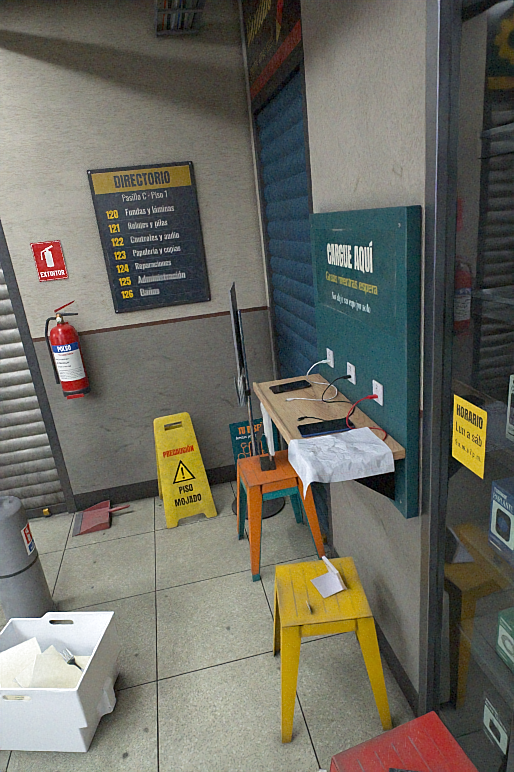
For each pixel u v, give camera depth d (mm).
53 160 2456
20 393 2795
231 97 2532
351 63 1312
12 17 2243
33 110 2373
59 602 2332
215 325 2889
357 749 1132
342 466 1251
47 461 2957
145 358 2864
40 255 2574
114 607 2264
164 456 2783
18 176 2446
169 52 2414
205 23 2407
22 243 2544
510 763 1109
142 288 2722
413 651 1566
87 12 2296
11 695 1644
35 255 2569
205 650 1986
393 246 1168
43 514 3060
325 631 1507
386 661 1842
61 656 1709
